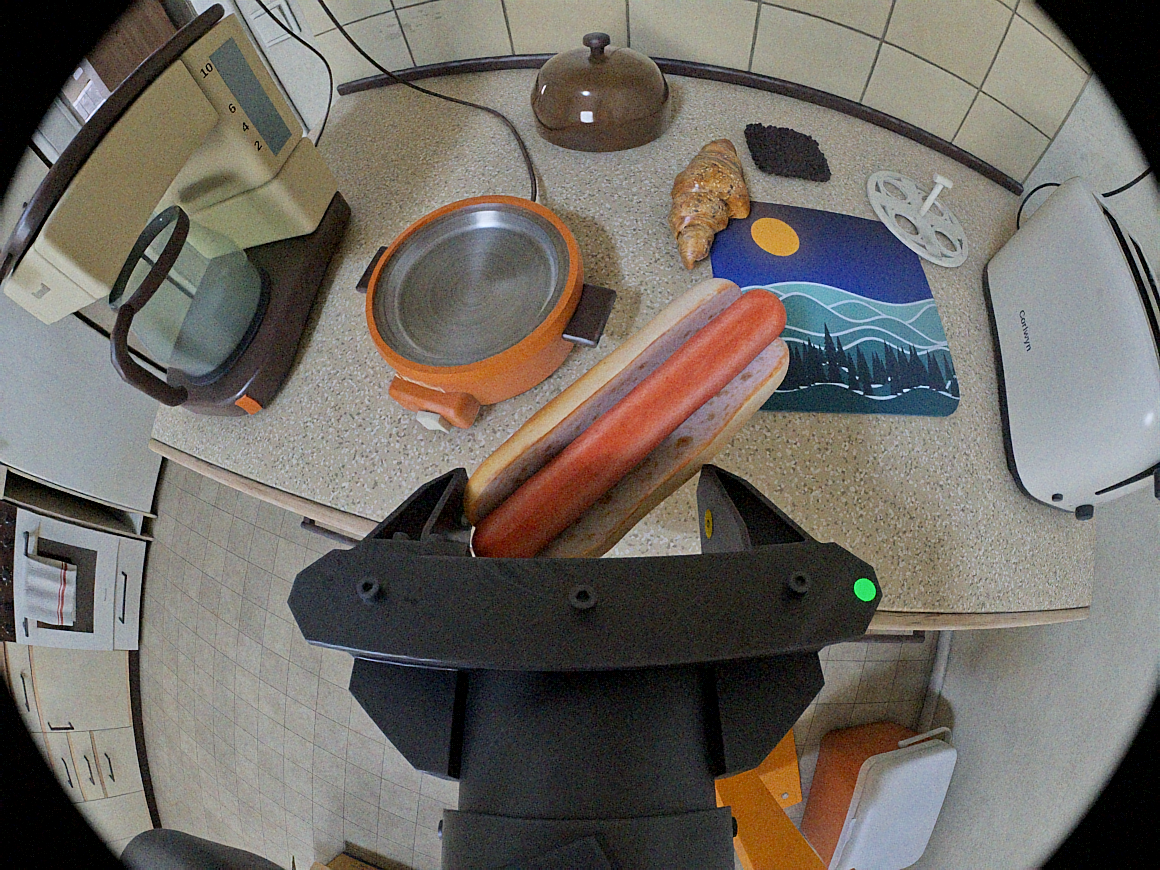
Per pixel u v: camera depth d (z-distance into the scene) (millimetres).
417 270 312
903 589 262
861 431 298
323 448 326
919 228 342
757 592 73
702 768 72
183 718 1004
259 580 1157
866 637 352
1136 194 174
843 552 77
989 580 252
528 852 51
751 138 381
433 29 402
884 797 580
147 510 1180
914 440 292
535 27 401
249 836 853
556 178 387
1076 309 179
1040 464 229
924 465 286
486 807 63
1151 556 263
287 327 329
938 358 305
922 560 266
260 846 841
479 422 322
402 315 301
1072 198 159
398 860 867
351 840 886
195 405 311
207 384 310
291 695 1045
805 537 118
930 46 254
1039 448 229
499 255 310
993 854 309
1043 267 217
